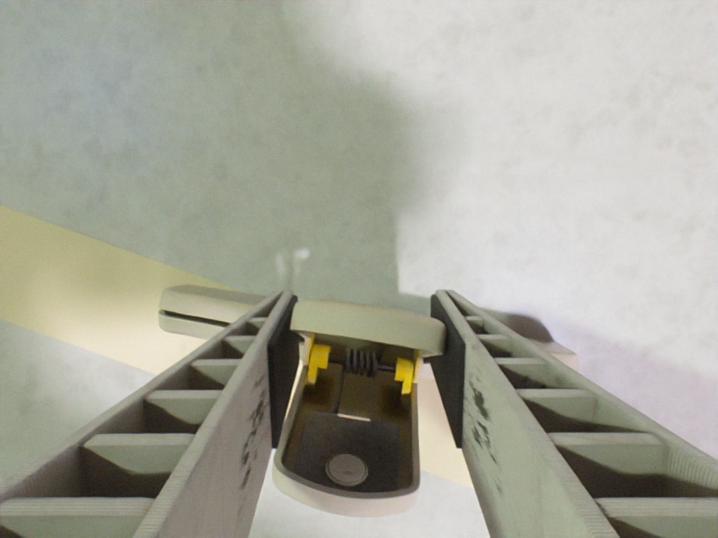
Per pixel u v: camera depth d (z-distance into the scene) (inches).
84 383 6.50
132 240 6.25
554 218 5.94
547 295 6.04
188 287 5.92
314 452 3.92
